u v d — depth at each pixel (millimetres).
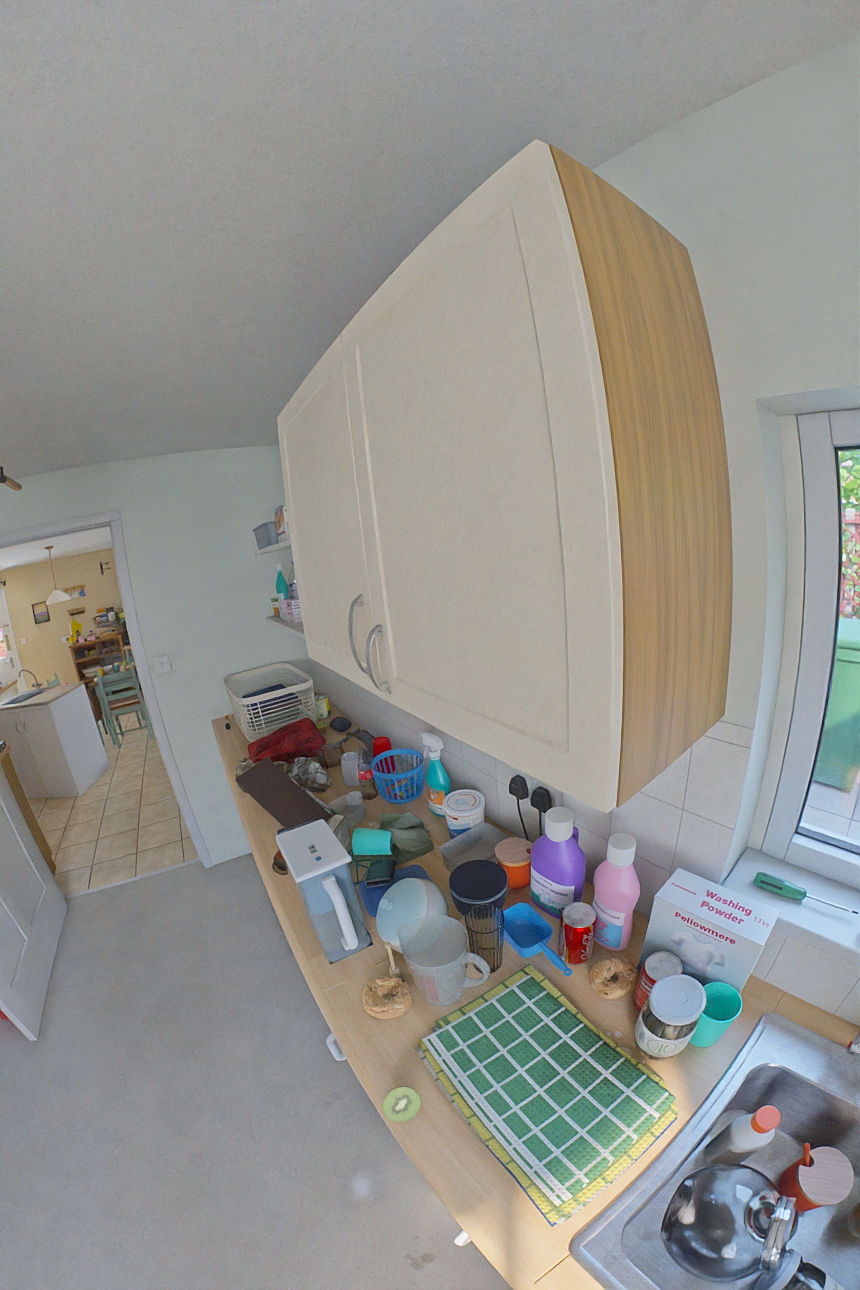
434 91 306
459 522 516
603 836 806
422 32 207
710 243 379
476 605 523
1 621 4489
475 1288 330
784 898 507
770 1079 341
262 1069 1042
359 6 163
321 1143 783
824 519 467
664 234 372
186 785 2116
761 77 179
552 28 191
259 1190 593
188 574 2016
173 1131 732
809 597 511
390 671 763
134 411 1247
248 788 1144
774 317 358
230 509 2086
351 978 682
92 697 3903
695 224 381
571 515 367
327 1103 931
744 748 531
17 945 1139
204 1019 1227
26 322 559
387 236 652
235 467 2064
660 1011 413
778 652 551
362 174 469
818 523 476
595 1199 244
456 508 515
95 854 2244
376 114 342
